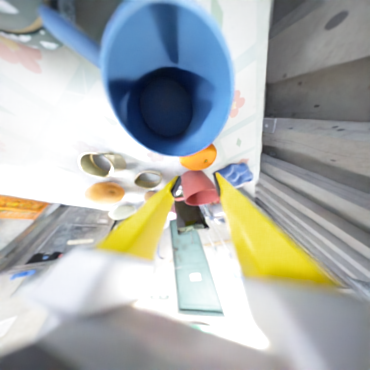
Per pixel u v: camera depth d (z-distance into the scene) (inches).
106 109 4.24
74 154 5.71
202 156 5.44
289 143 6.42
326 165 6.18
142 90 3.82
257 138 6.89
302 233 14.59
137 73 2.66
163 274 76.04
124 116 2.57
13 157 5.29
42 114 4.05
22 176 6.38
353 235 7.28
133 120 3.20
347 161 4.55
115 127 4.88
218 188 2.34
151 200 2.08
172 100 4.25
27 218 40.52
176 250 82.73
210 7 2.75
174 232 96.33
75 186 7.99
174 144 4.47
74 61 3.13
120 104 2.41
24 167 5.88
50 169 6.28
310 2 3.09
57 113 4.10
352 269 10.69
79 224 40.10
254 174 11.12
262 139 8.28
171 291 66.56
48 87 3.48
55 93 3.63
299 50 3.57
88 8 2.51
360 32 2.56
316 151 5.38
